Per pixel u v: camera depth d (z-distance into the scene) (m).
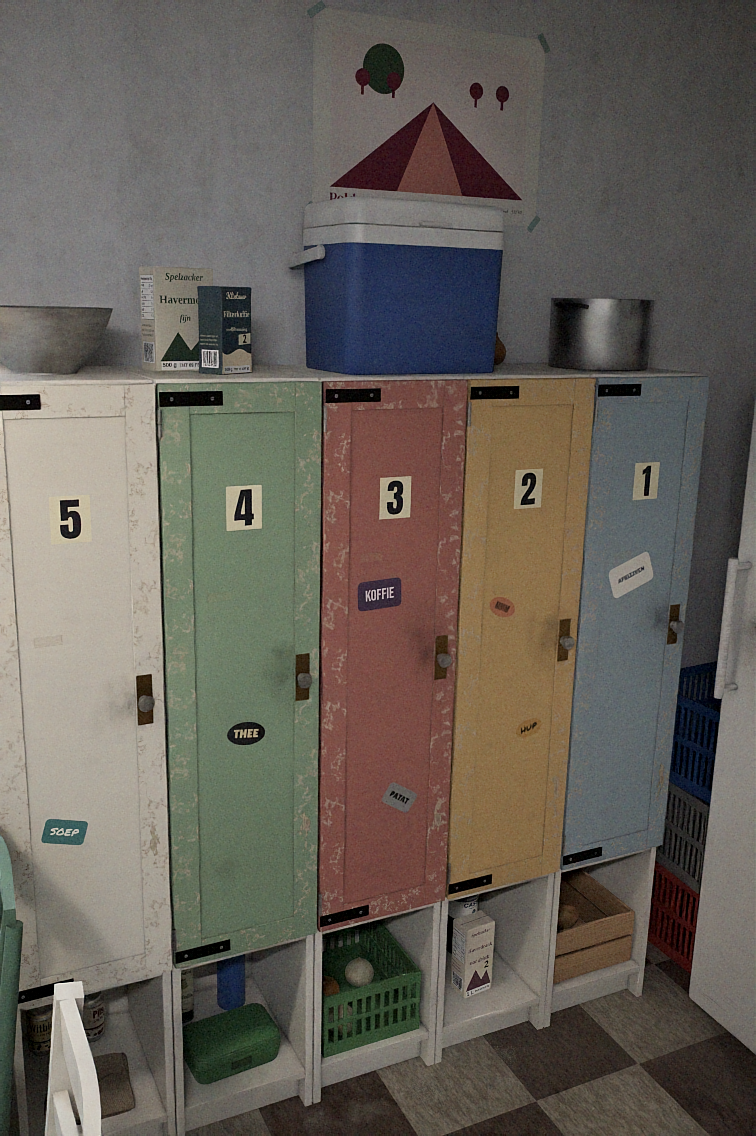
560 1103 2.420
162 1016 2.182
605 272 2.684
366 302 2.042
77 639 1.883
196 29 2.119
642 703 2.525
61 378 1.832
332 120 2.283
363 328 2.054
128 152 2.118
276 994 2.515
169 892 2.082
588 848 2.556
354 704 2.171
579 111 2.542
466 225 2.102
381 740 2.221
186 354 2.075
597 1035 2.647
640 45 2.572
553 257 2.606
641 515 2.386
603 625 2.414
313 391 1.965
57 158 2.064
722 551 3.092
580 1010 2.739
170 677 1.975
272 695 2.082
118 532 1.870
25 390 1.742
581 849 2.547
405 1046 2.533
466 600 2.228
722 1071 2.533
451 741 2.298
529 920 2.649
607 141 2.595
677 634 2.517
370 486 2.067
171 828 2.055
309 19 2.212
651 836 2.642
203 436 1.896
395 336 2.090
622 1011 2.740
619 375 2.291
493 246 2.141
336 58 2.254
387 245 2.032
